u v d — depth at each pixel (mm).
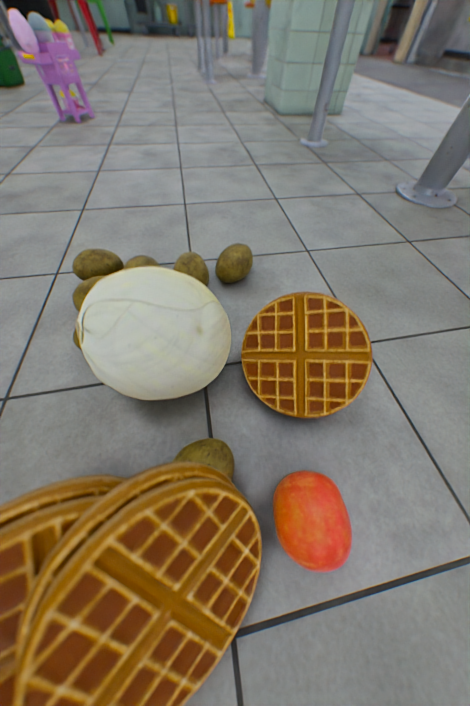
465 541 256
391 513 269
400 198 757
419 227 652
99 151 919
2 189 705
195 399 341
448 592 233
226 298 464
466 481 290
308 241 593
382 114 1450
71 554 149
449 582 237
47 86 1049
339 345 284
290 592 229
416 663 206
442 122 1378
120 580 148
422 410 342
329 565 194
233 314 440
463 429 327
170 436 310
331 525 196
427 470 296
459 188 819
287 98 1306
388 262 551
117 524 149
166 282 232
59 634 130
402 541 254
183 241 575
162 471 185
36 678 124
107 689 147
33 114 1199
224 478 214
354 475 290
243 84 1927
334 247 581
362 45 4091
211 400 340
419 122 1360
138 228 603
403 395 355
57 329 406
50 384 347
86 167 823
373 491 281
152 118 1226
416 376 375
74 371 361
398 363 388
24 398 333
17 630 147
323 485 220
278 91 1333
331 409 286
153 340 212
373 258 559
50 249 539
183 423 320
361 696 195
